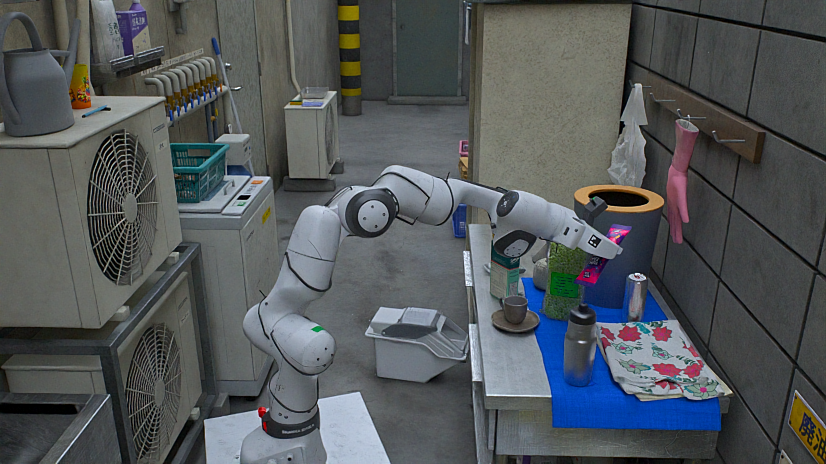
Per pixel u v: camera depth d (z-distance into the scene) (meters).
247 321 1.587
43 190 1.779
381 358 3.104
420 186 1.576
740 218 1.620
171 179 2.415
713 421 1.588
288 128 5.497
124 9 2.951
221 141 3.853
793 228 1.377
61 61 2.410
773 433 1.451
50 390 1.995
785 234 1.409
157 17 3.294
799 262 1.353
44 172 1.762
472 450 2.674
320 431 1.790
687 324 1.958
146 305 2.126
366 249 4.570
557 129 2.638
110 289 1.975
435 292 3.967
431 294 3.943
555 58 2.545
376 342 3.077
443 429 2.795
